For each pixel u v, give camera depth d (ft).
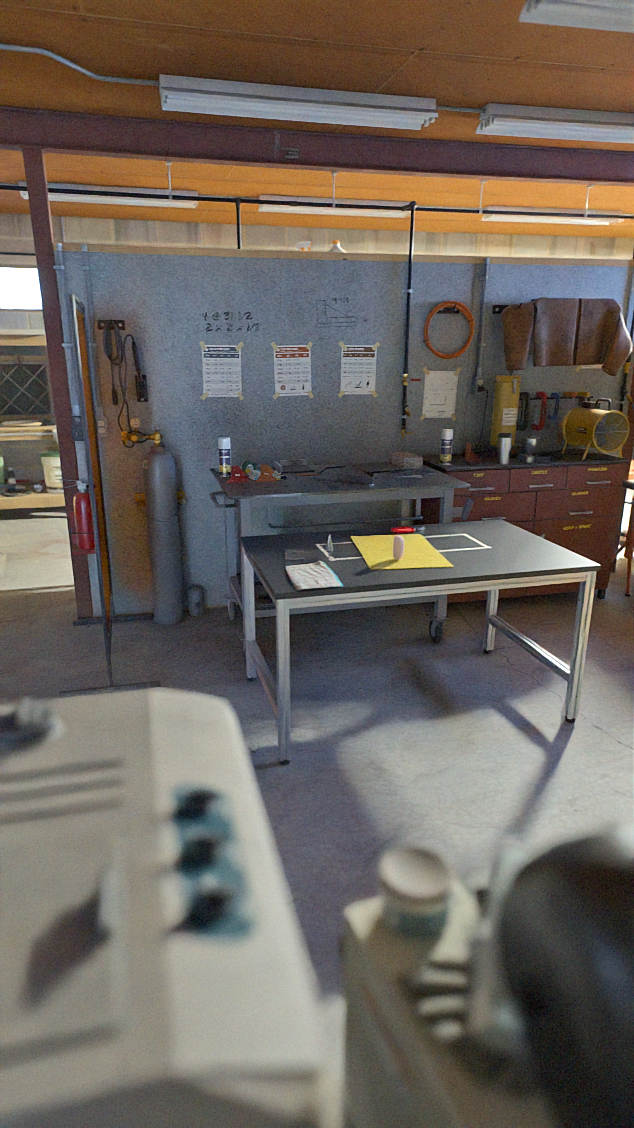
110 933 2.231
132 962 2.160
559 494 13.952
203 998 2.074
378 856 7.544
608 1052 1.980
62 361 12.487
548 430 15.218
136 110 11.333
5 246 20.897
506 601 14.910
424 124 11.068
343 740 9.715
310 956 6.335
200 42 8.769
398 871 3.185
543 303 13.826
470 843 7.744
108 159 14.385
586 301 14.027
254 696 10.913
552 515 14.058
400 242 23.611
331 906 6.885
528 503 13.842
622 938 1.996
